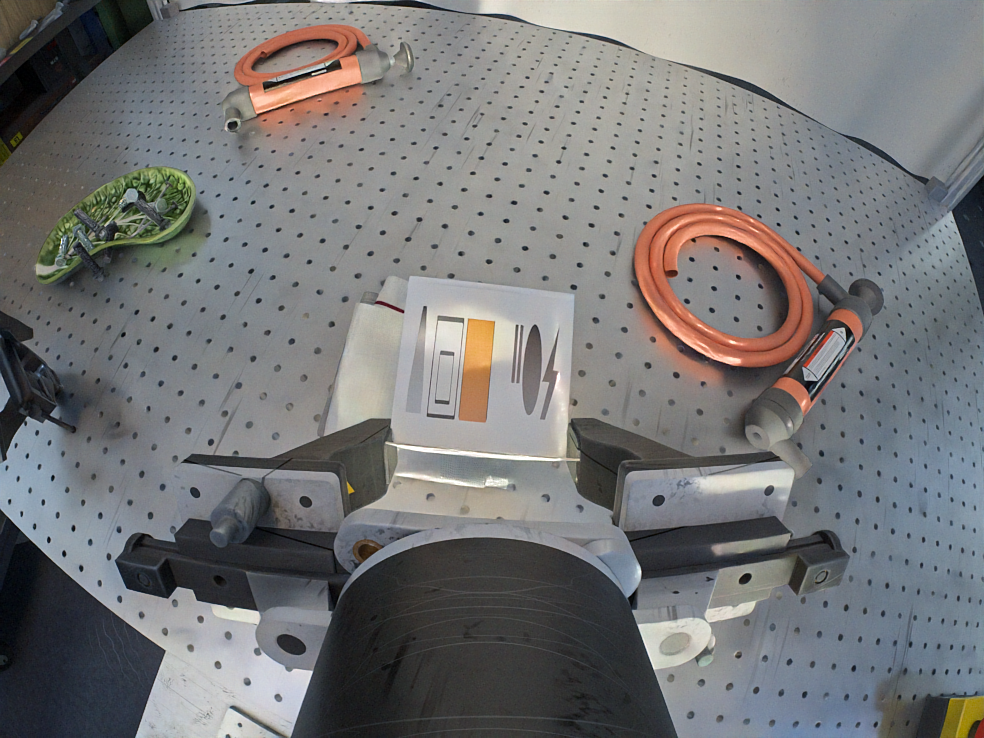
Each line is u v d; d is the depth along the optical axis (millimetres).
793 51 508
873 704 257
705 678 280
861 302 373
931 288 447
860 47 436
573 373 375
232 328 380
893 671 268
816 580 91
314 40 586
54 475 313
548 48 582
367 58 494
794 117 565
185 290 395
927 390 384
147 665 817
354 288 400
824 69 498
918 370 394
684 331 373
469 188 452
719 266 428
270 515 100
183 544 94
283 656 79
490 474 329
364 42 542
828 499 336
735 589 96
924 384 387
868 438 360
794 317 380
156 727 418
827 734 251
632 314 400
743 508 102
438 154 472
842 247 456
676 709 270
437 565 66
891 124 520
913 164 539
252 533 98
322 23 612
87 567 285
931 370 395
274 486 98
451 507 329
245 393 356
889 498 335
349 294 397
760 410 331
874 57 434
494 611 55
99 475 318
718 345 366
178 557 93
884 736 242
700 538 97
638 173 475
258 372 364
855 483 342
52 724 686
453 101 514
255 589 88
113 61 612
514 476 340
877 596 299
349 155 470
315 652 79
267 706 261
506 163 472
